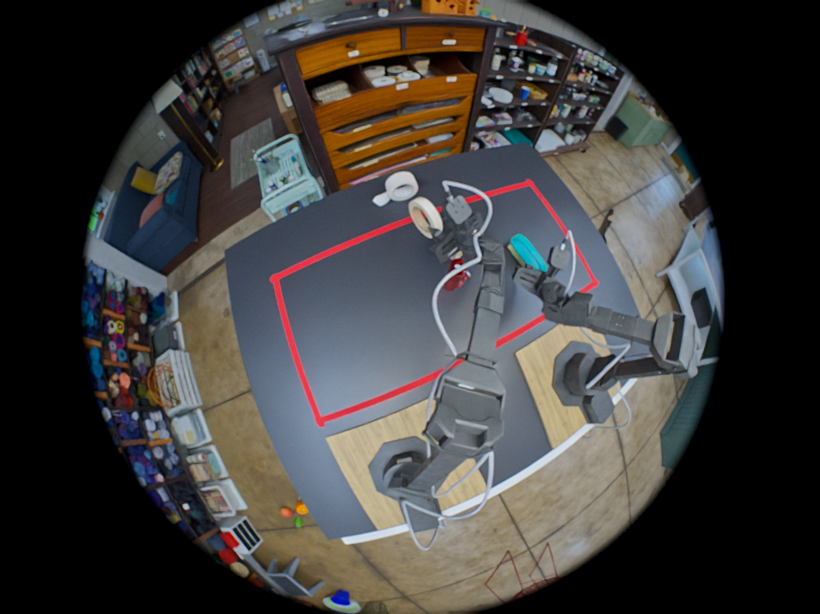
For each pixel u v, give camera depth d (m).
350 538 0.487
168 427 1.060
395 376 0.634
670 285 1.571
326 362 0.646
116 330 0.894
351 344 0.659
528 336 0.653
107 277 0.870
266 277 0.720
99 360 0.641
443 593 0.884
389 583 0.953
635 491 0.996
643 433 1.192
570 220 0.763
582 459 1.217
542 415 0.575
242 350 0.656
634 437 1.198
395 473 0.478
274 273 0.723
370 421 0.601
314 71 0.475
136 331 1.124
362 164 1.017
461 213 0.459
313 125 0.659
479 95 0.784
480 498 0.524
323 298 0.696
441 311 0.679
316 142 0.734
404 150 1.010
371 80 0.687
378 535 0.493
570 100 1.327
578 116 1.581
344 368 0.641
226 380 1.447
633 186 1.951
